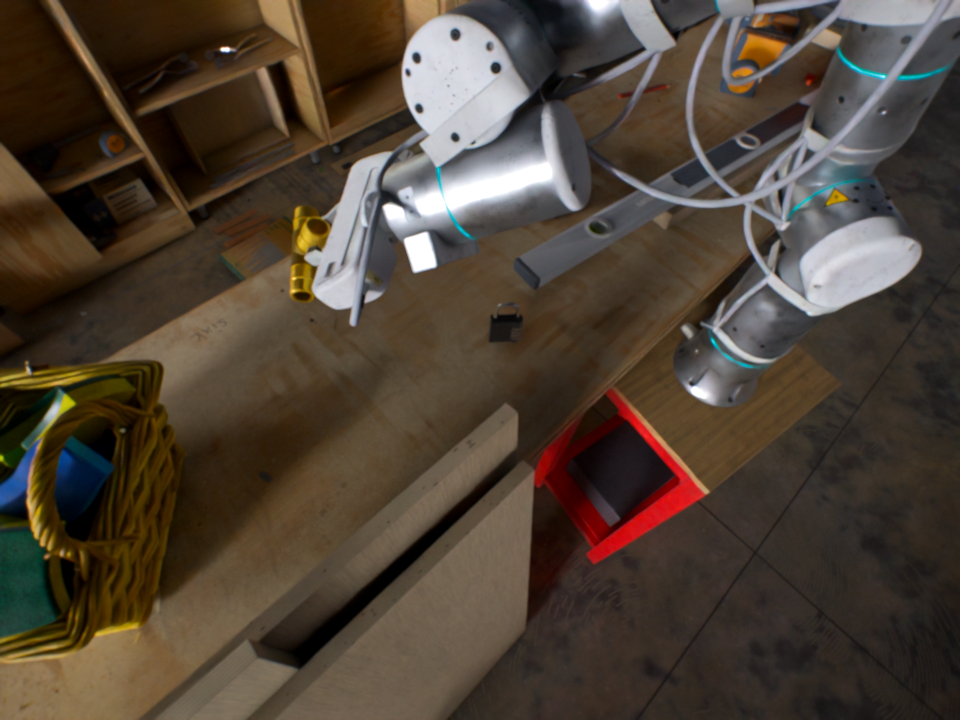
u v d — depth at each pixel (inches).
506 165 16.93
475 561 24.22
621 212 35.72
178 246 83.49
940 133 111.18
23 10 60.99
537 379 31.10
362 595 20.47
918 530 64.70
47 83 66.99
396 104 97.45
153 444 23.05
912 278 87.84
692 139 22.65
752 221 39.47
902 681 55.78
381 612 19.22
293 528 25.81
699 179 37.99
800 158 23.50
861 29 18.88
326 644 18.67
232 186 84.47
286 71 86.14
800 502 65.87
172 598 23.89
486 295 34.34
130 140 72.62
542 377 31.19
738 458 33.98
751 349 30.96
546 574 59.77
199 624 23.38
